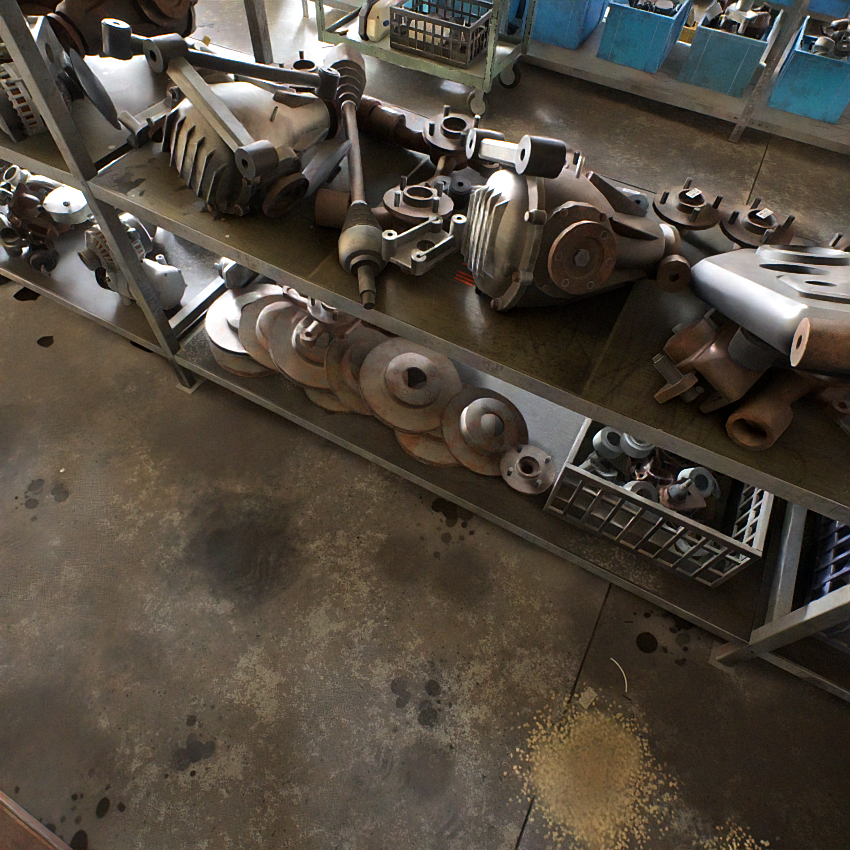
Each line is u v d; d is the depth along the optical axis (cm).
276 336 144.0
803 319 57.9
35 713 120.7
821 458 83.4
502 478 139.1
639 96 282.7
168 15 132.3
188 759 117.1
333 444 161.4
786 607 116.3
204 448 158.9
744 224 105.4
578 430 148.1
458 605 137.2
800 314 60.8
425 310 98.7
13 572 137.3
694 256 109.5
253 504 149.9
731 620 121.8
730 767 120.3
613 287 100.9
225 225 108.4
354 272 98.1
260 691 124.8
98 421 162.5
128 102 130.7
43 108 101.4
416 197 106.3
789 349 62.3
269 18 315.7
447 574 141.4
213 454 157.9
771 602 118.8
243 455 158.2
